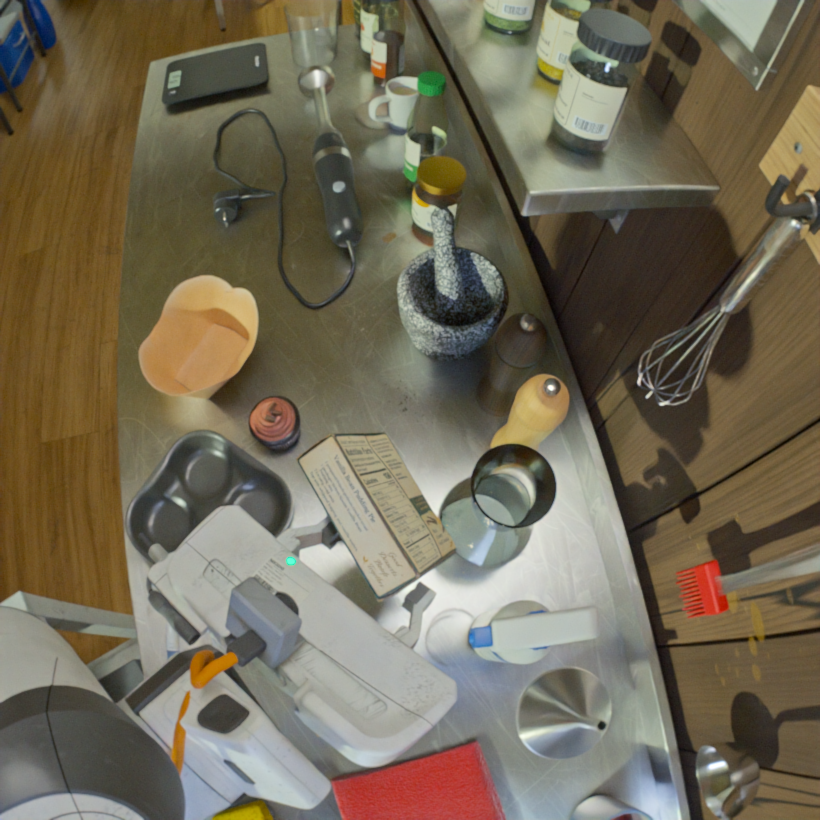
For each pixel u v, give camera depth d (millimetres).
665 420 568
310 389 770
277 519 696
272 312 812
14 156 2141
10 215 1994
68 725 150
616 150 401
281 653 272
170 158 929
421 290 786
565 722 568
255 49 1042
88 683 201
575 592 685
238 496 705
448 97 955
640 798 581
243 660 255
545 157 390
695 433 515
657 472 601
